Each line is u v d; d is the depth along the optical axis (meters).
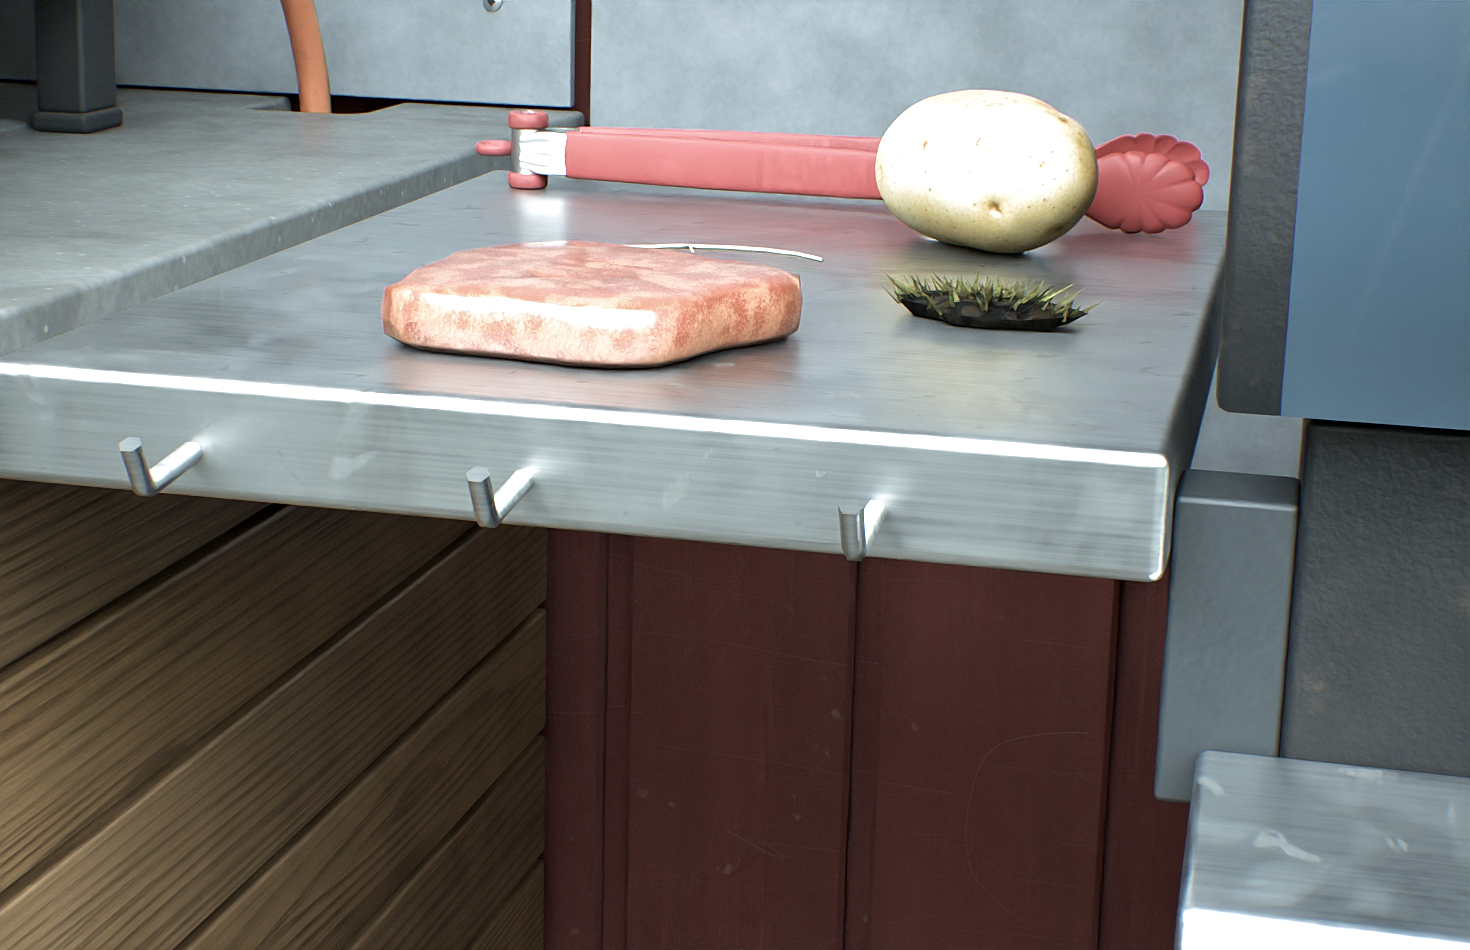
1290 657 0.614
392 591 1.072
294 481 0.648
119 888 0.827
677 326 0.667
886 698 1.282
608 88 1.225
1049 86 1.173
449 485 0.637
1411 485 0.597
